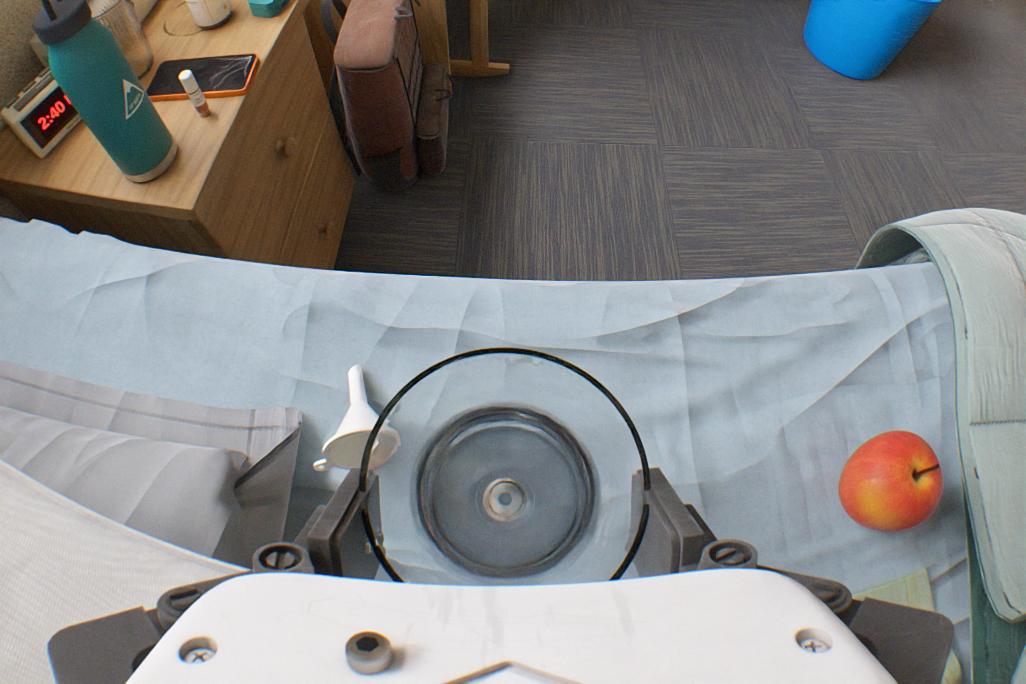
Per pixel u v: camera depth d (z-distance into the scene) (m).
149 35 0.643
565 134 1.351
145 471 0.182
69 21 0.338
